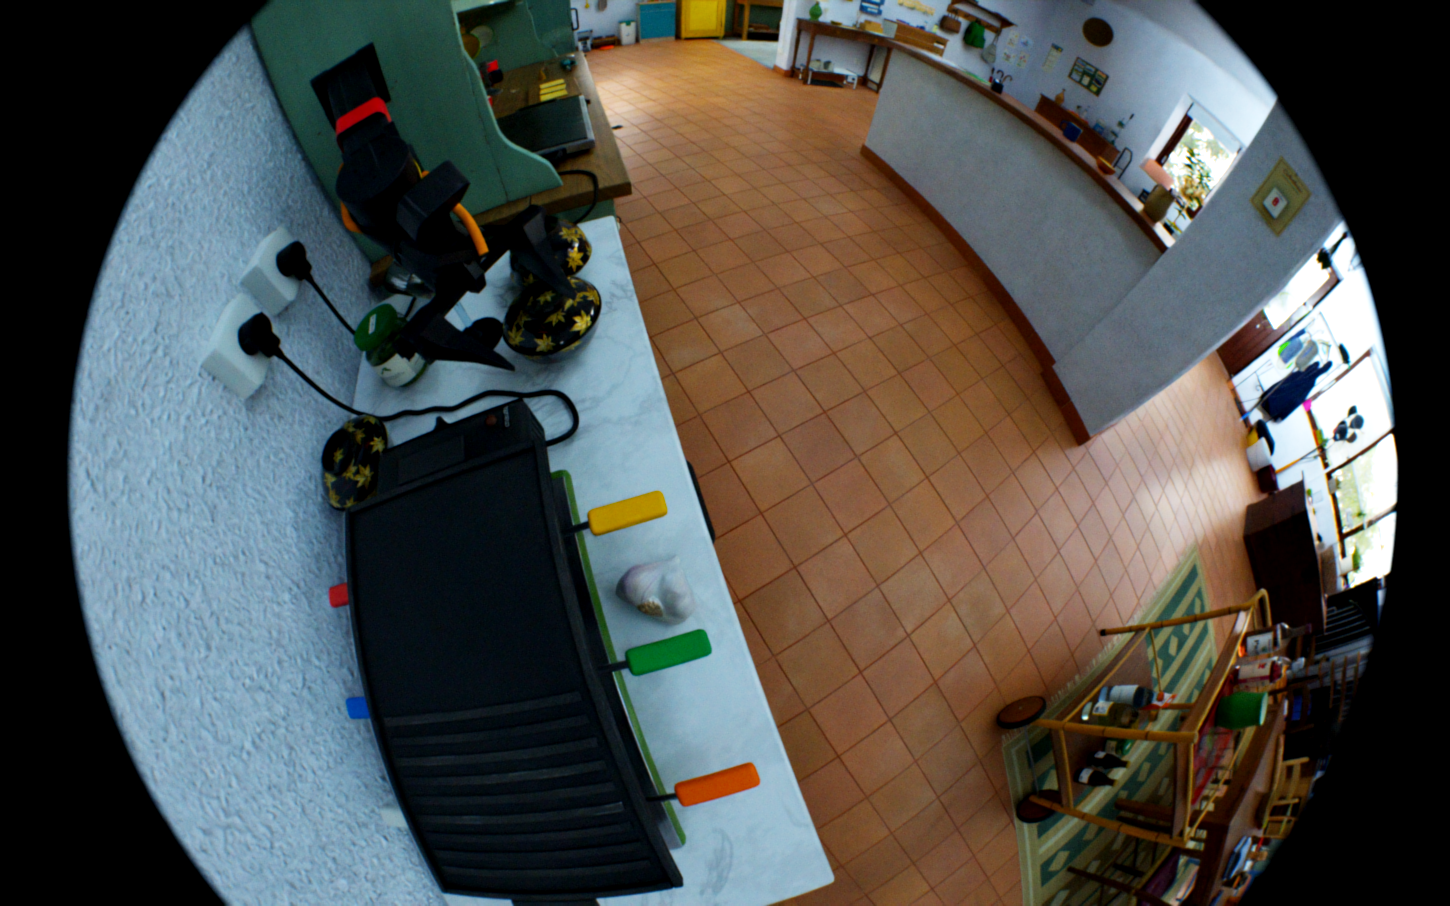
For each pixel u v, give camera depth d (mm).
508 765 219
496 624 258
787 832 290
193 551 118
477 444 329
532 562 277
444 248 225
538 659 252
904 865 869
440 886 154
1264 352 1571
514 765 220
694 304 1592
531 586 271
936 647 1169
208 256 113
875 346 1579
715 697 340
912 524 1317
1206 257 565
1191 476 1553
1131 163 2265
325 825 139
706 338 1530
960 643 1175
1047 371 1580
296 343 301
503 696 239
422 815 185
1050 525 1350
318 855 105
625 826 210
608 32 3653
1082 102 2343
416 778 198
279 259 216
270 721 148
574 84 765
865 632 1181
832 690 1112
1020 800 938
